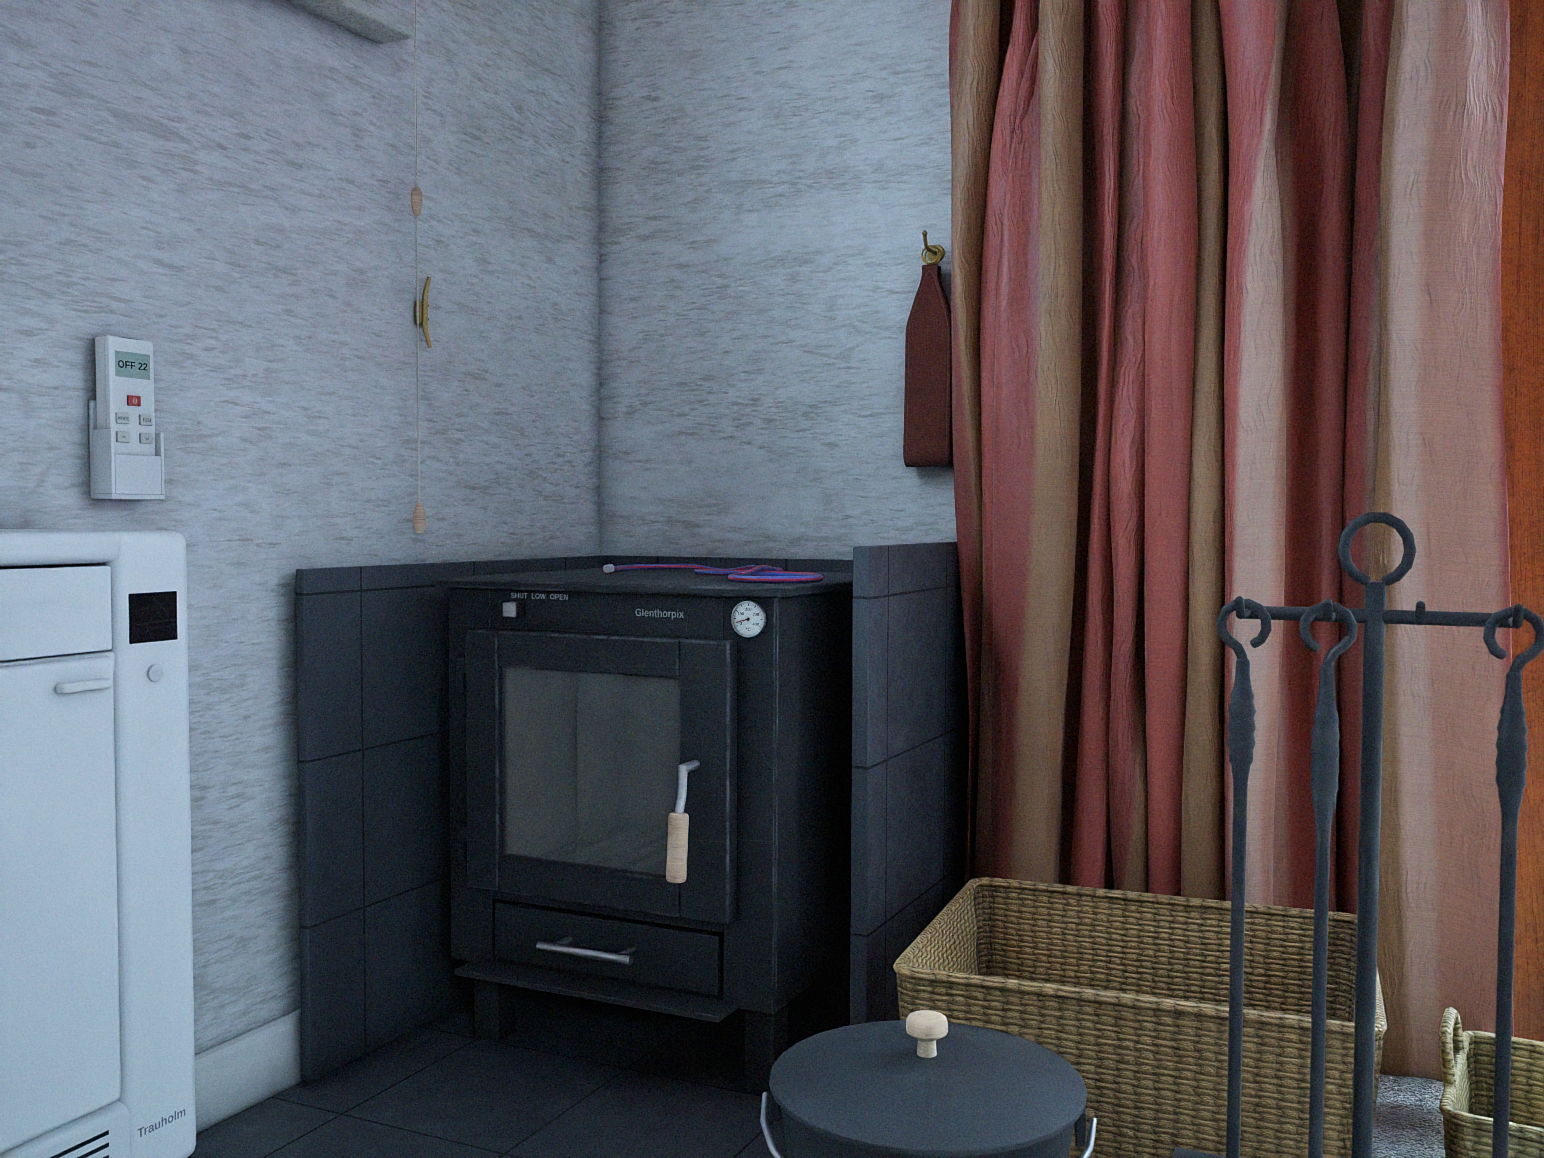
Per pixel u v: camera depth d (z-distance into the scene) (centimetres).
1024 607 175.2
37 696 111.7
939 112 198.4
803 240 208.3
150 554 121.9
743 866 157.2
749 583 162.1
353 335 172.6
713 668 154.9
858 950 161.4
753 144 211.2
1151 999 123.6
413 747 179.7
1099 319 176.7
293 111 162.6
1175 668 171.3
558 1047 175.3
